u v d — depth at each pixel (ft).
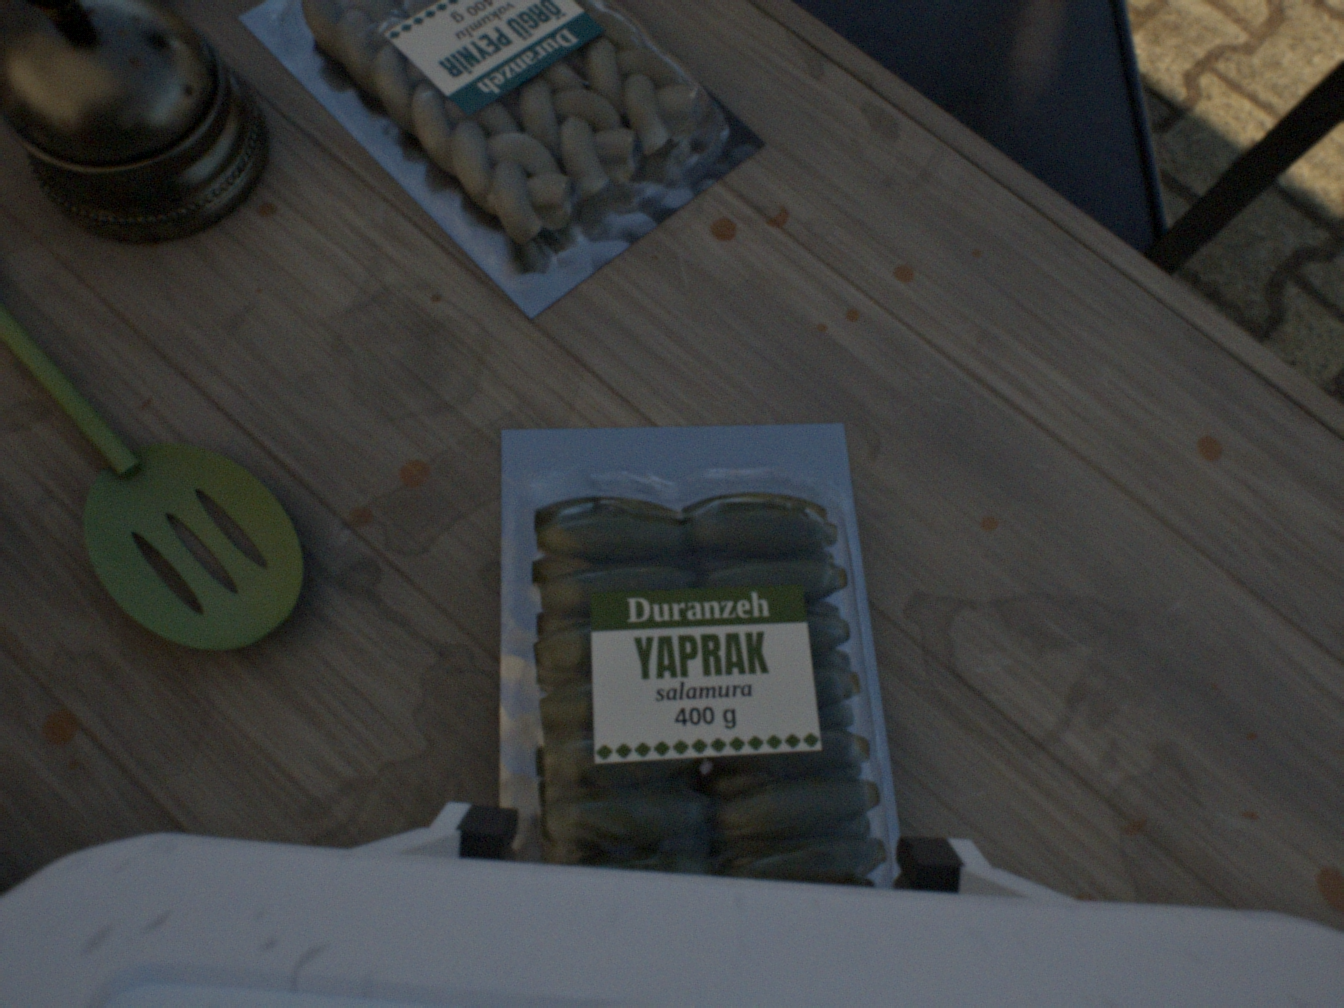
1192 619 1.290
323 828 1.093
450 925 0.406
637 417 1.308
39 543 1.167
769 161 1.476
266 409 1.257
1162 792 1.206
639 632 1.096
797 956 0.400
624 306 1.365
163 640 1.145
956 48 3.438
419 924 0.404
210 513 1.203
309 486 1.227
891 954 0.406
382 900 0.423
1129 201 3.283
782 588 1.131
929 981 0.386
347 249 1.349
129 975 0.356
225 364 1.272
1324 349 3.945
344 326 1.309
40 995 0.339
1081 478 1.345
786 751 1.068
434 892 0.435
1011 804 1.182
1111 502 1.337
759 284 1.400
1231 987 0.396
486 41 1.376
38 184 1.335
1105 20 3.566
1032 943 0.423
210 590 1.148
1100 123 3.389
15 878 1.044
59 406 1.229
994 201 1.494
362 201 1.378
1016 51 3.464
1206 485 1.362
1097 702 1.237
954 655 1.239
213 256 1.324
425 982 0.360
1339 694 1.275
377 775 1.118
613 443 1.288
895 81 1.560
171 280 1.305
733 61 1.536
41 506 1.183
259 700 1.133
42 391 1.233
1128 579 1.300
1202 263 4.030
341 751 1.123
